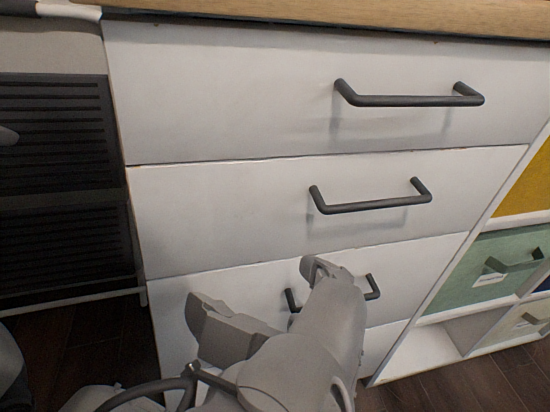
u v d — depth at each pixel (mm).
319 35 250
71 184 643
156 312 404
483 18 265
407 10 243
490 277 656
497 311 810
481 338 859
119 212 700
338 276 260
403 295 573
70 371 801
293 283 451
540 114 379
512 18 273
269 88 265
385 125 323
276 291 451
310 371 141
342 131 313
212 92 254
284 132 295
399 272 517
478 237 537
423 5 244
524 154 421
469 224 487
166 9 200
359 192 374
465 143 373
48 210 657
